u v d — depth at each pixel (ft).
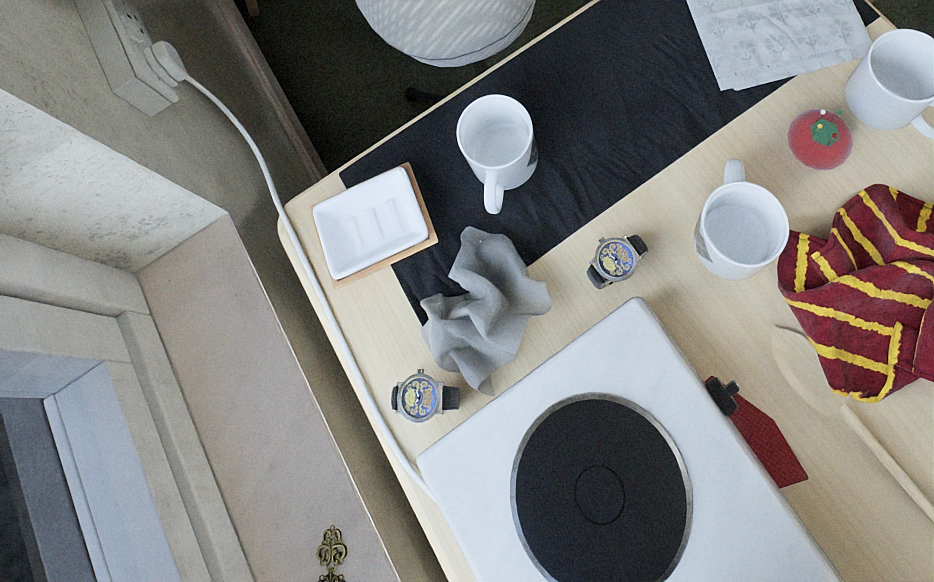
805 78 3.052
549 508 2.290
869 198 2.805
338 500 2.750
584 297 2.799
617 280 2.657
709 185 2.917
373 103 6.455
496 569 2.268
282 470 2.816
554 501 2.297
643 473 2.299
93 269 2.913
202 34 5.100
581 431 2.368
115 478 2.534
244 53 6.190
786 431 2.536
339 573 2.653
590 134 3.062
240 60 5.899
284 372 2.965
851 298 2.570
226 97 4.633
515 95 3.176
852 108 2.946
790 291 2.681
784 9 3.175
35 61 2.360
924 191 2.809
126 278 3.118
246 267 3.164
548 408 2.429
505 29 3.426
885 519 2.399
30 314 2.462
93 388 2.669
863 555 2.366
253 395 2.942
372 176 3.102
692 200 2.901
